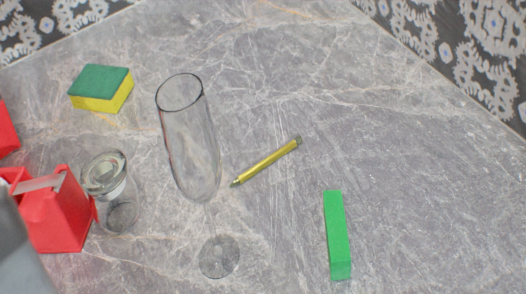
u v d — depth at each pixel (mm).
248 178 702
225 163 732
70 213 646
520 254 569
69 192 647
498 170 651
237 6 1019
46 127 850
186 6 1050
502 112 694
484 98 717
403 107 754
